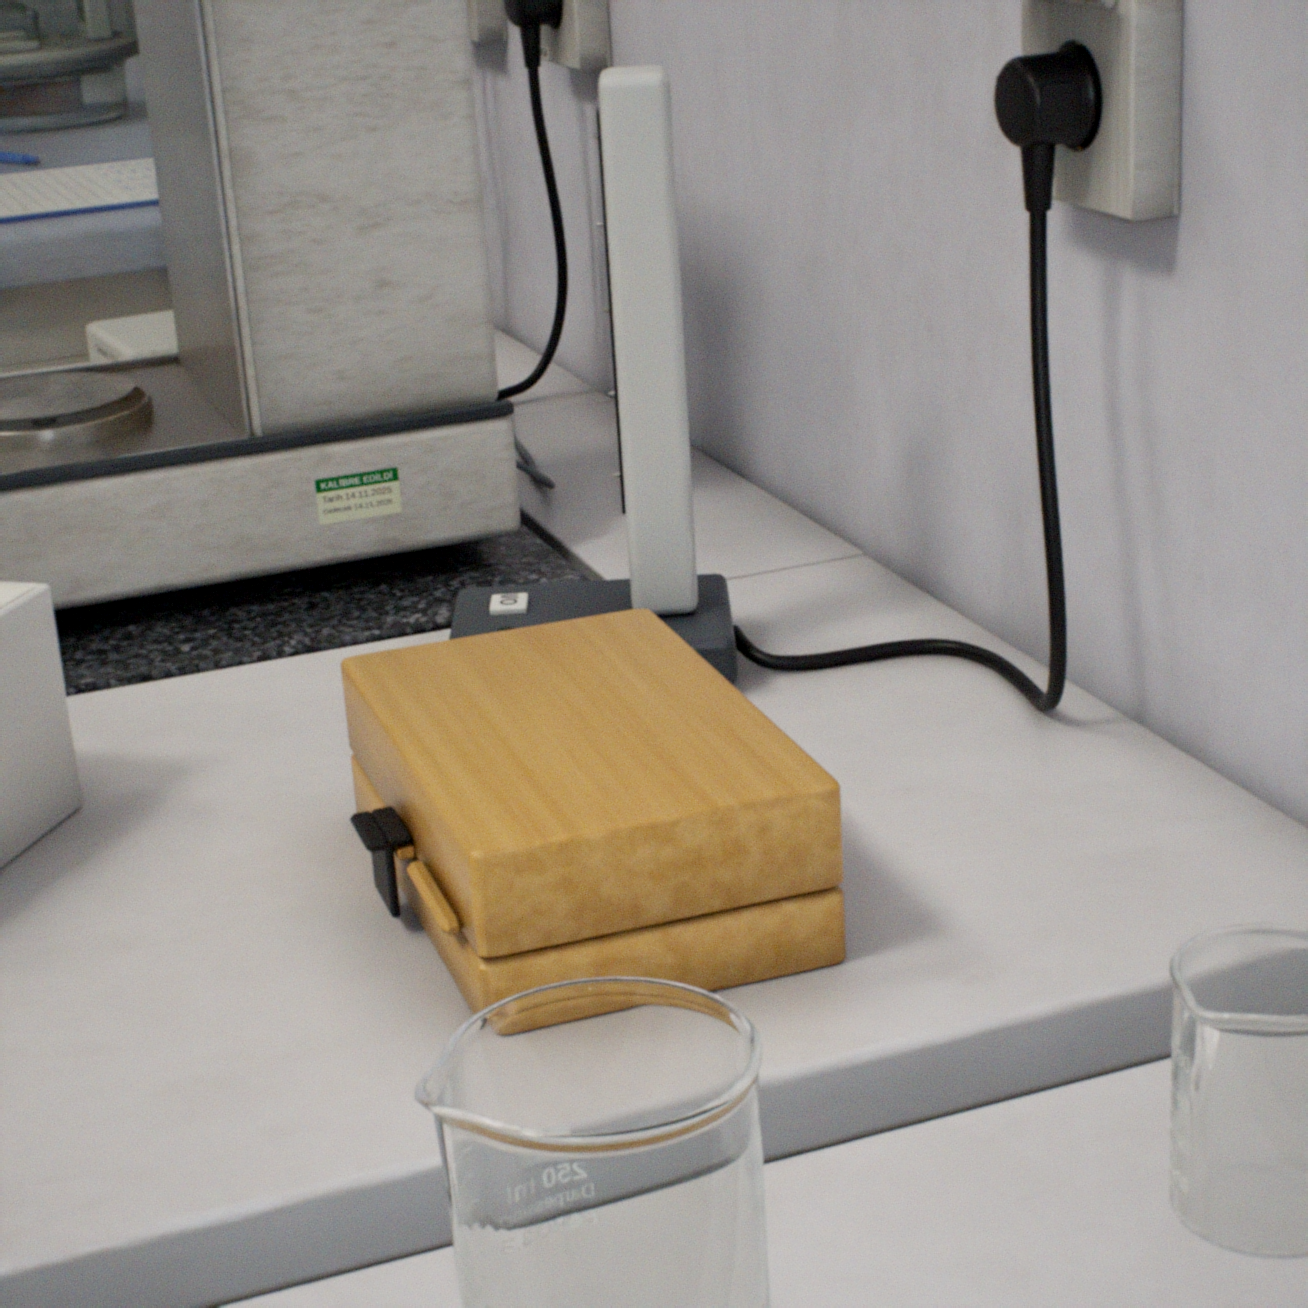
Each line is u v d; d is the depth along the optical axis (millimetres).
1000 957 770
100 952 810
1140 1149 661
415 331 1146
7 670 874
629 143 949
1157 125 854
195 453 1108
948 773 911
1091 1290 602
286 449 1126
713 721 805
